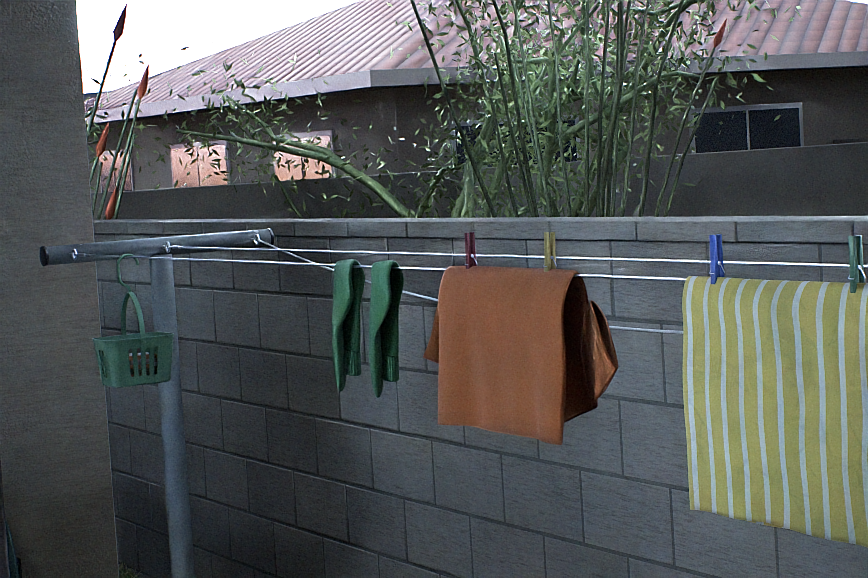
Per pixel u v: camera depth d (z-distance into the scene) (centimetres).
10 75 544.2
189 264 754.1
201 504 764.9
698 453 272.4
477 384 321.7
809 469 251.8
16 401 548.0
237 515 734.3
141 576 831.5
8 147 544.6
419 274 594.0
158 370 465.0
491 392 316.7
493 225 552.5
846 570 434.3
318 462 668.3
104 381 465.7
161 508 803.6
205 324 745.2
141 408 813.8
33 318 549.5
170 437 517.0
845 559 434.2
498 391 315.0
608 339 293.5
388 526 626.7
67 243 553.5
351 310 365.2
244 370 716.5
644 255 490.8
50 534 553.8
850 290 242.6
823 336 247.2
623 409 505.0
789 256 441.8
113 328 835.5
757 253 451.7
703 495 272.4
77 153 554.1
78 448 557.0
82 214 555.4
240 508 731.7
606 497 515.5
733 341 262.8
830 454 248.1
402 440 613.1
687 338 272.0
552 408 298.2
